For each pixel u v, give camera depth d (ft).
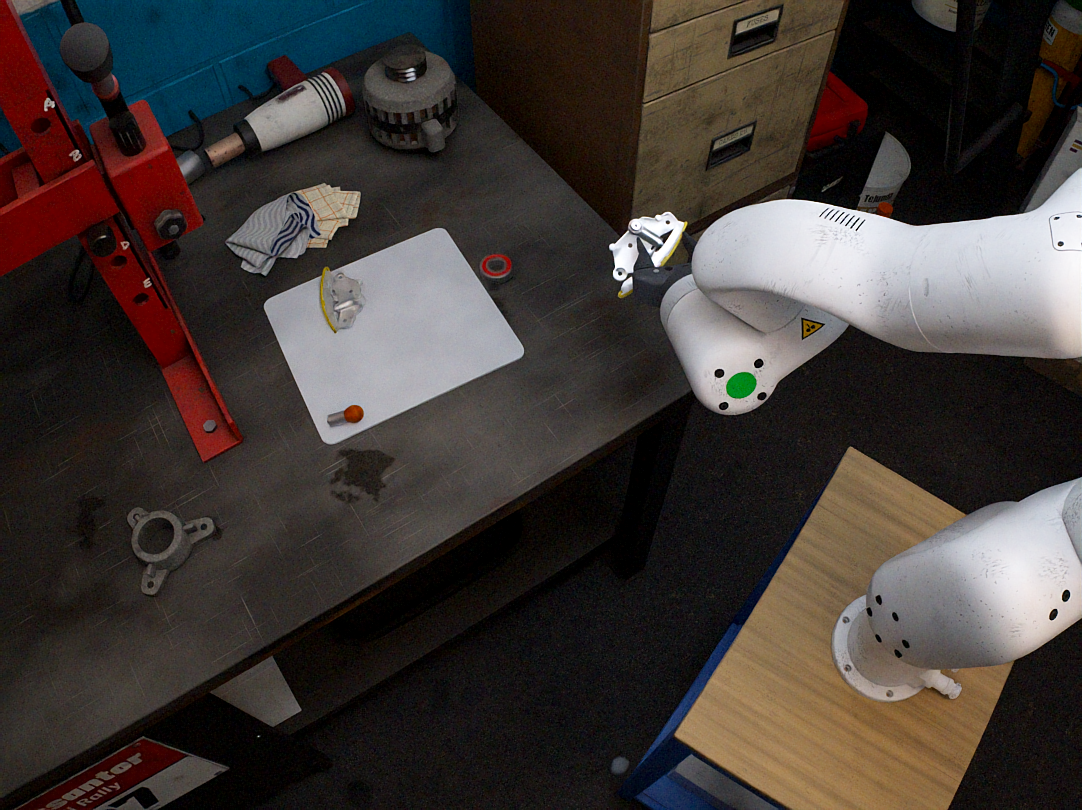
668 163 3.871
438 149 3.992
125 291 2.993
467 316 3.585
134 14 3.709
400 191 4.002
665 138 3.705
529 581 5.172
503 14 3.932
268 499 3.131
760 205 1.938
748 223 1.917
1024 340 1.380
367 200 3.971
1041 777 4.930
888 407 6.512
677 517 6.009
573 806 4.940
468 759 5.093
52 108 2.269
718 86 3.630
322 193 3.913
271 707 4.705
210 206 3.966
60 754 2.569
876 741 2.643
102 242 2.602
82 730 2.622
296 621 2.878
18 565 2.946
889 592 1.945
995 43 5.731
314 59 4.611
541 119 4.192
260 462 3.215
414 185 4.024
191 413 3.307
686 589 5.720
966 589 1.628
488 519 3.149
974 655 1.675
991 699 2.704
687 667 5.426
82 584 2.918
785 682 2.763
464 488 3.169
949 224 1.573
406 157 4.134
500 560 4.885
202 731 3.312
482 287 3.670
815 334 2.095
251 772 4.142
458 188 4.012
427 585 5.135
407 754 5.100
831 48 3.921
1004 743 5.075
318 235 3.798
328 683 4.801
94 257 2.786
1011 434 6.382
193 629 2.847
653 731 5.198
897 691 2.704
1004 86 5.521
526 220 3.899
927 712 2.690
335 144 4.194
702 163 4.041
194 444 3.253
